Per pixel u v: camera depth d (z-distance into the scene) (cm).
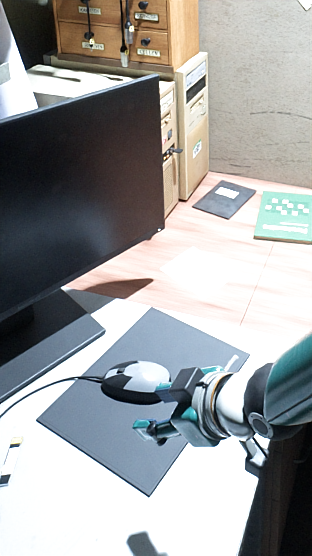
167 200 148.0
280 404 54.7
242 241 140.7
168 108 140.8
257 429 58.2
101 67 148.8
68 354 104.8
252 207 154.7
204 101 160.0
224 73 160.0
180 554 76.4
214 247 138.3
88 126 100.7
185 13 144.7
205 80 159.7
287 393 53.8
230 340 109.5
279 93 157.3
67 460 87.5
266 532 129.2
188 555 76.3
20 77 125.4
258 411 57.5
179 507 81.5
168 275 128.8
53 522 79.9
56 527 79.4
